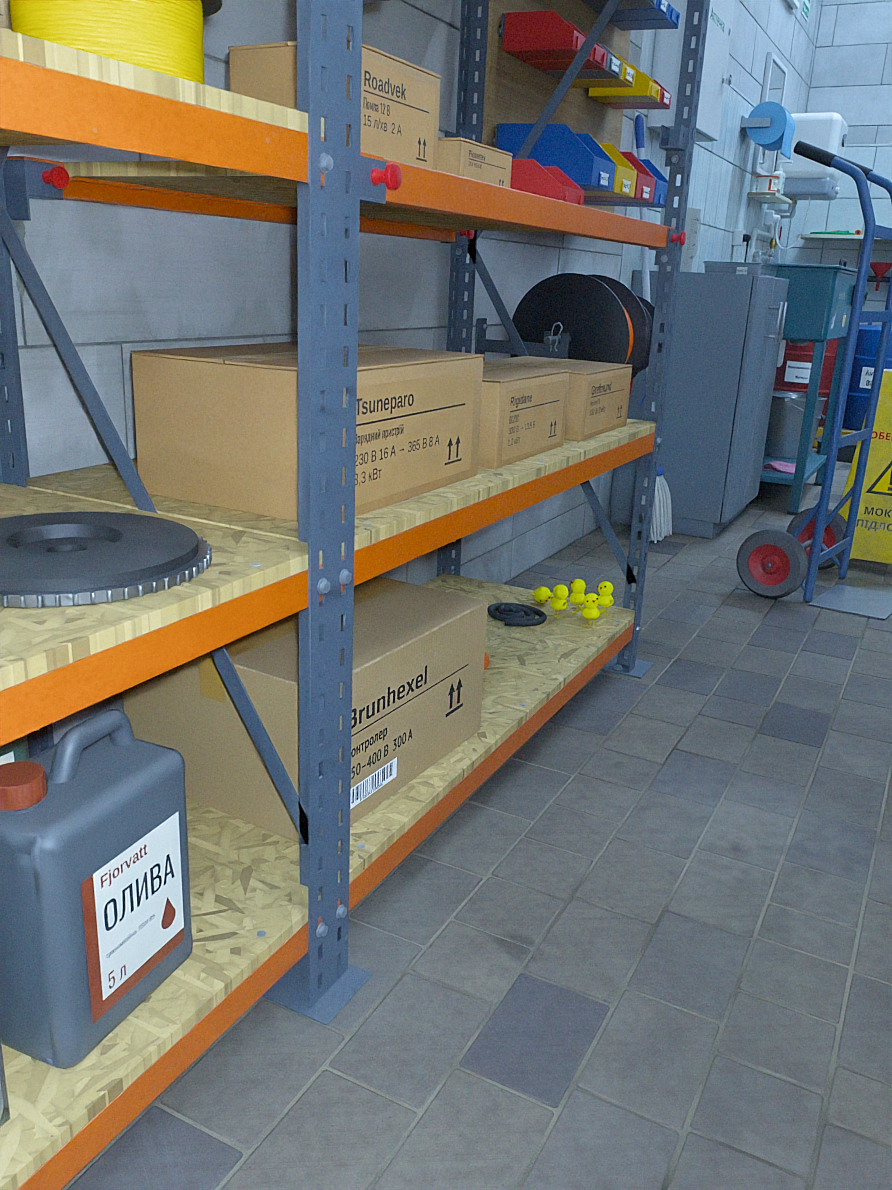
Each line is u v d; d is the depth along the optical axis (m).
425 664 1.356
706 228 4.023
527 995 1.186
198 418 1.120
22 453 1.186
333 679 1.051
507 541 2.760
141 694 1.312
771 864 1.481
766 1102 1.046
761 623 2.555
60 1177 0.815
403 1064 1.074
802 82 5.210
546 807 1.616
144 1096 0.896
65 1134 0.811
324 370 0.932
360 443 1.104
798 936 1.320
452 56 2.019
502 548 2.732
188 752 1.292
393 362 1.155
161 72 0.752
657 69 3.083
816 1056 1.113
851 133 5.363
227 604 0.871
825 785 1.728
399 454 1.187
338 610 1.034
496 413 1.424
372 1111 1.012
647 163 2.650
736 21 3.857
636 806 1.628
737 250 4.584
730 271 3.393
